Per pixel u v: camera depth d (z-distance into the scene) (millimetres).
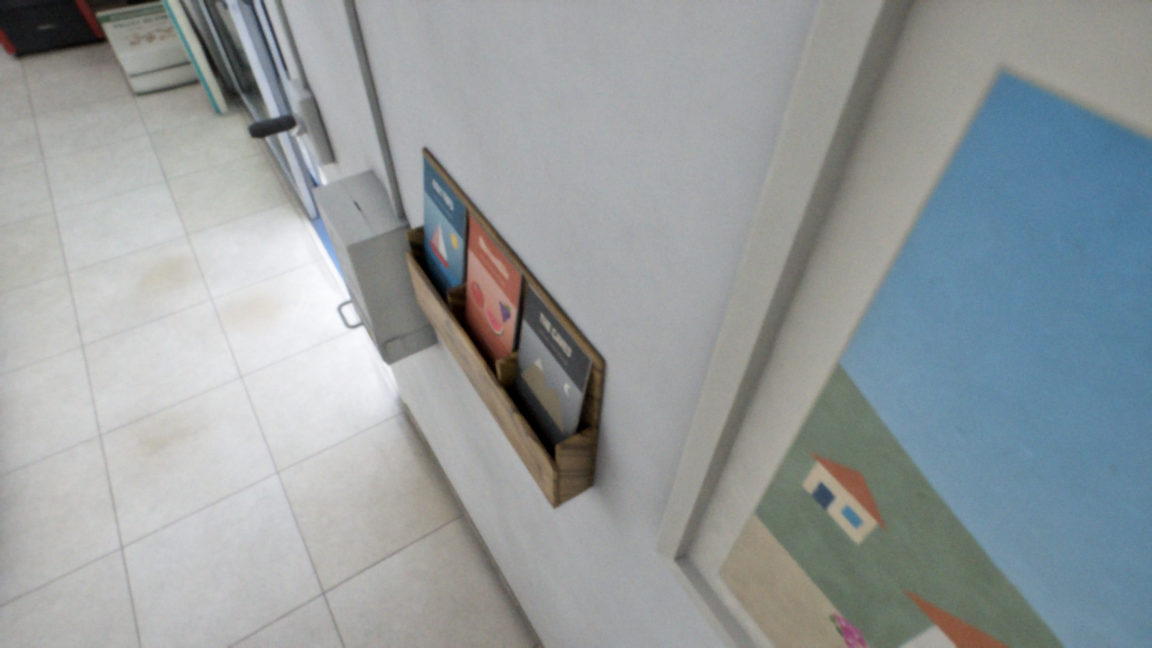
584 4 325
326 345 2378
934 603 278
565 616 1168
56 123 3244
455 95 537
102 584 1797
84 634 1714
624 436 530
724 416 345
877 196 217
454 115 560
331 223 898
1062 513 207
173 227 2772
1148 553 189
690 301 357
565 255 479
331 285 2579
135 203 2866
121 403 2183
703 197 308
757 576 414
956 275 204
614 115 344
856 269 238
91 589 1788
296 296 2533
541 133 428
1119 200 158
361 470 2052
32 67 3581
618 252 405
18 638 1706
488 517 1523
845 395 271
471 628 1753
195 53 3115
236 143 3192
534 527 1058
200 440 2101
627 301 423
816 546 339
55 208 2824
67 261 2615
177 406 2183
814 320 269
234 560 1851
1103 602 208
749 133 264
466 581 1836
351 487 2012
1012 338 196
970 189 188
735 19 245
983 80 173
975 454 226
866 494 286
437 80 560
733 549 428
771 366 308
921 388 235
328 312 2484
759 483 363
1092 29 149
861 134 212
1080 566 209
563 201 443
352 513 1957
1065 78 157
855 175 221
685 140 301
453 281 707
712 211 306
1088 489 196
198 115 3342
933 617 282
